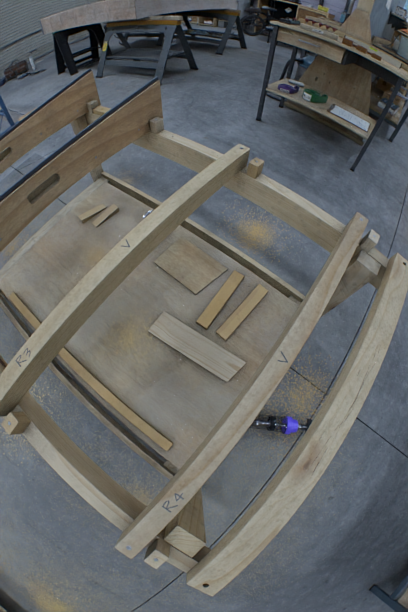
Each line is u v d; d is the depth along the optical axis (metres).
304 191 1.359
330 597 0.617
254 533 0.337
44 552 0.699
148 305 0.906
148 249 0.535
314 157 1.490
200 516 0.473
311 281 1.153
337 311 1.105
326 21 1.146
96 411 0.769
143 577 0.698
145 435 0.759
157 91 0.608
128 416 0.759
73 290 0.453
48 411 0.932
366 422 0.933
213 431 0.407
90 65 2.258
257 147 1.493
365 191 1.402
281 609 0.616
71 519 0.779
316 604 0.608
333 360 1.028
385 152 1.625
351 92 1.283
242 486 0.856
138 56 1.793
